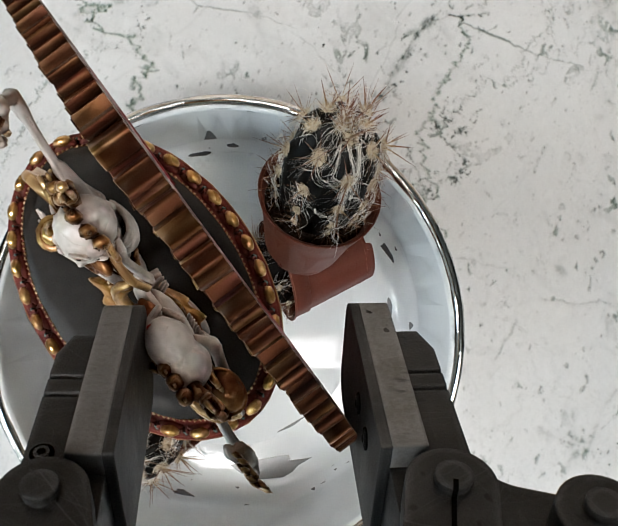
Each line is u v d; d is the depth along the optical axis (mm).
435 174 412
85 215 112
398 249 396
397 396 104
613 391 416
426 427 104
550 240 415
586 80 418
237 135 381
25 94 401
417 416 100
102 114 68
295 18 409
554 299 415
